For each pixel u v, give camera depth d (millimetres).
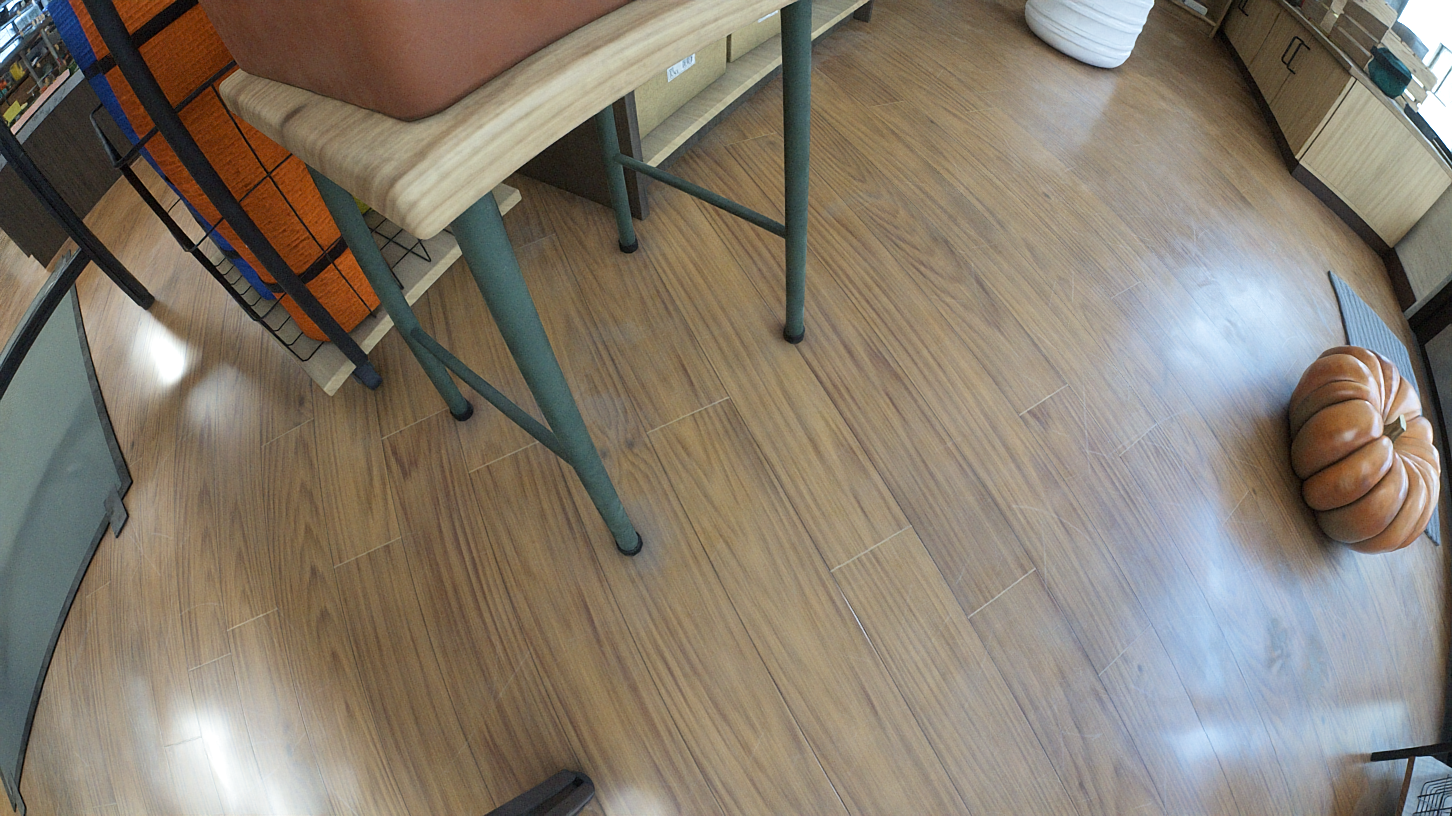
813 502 552
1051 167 848
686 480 560
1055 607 498
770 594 508
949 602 504
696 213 742
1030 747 430
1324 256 848
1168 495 556
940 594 508
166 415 571
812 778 425
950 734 442
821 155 815
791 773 428
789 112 360
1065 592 505
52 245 792
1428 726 314
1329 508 473
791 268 523
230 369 612
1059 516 546
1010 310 679
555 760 425
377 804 381
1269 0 1114
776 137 835
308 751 395
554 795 349
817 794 418
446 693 446
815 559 525
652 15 174
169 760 344
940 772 424
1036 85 1009
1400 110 616
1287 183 994
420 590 493
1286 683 425
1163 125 1007
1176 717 428
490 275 207
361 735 414
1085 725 436
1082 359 647
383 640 465
